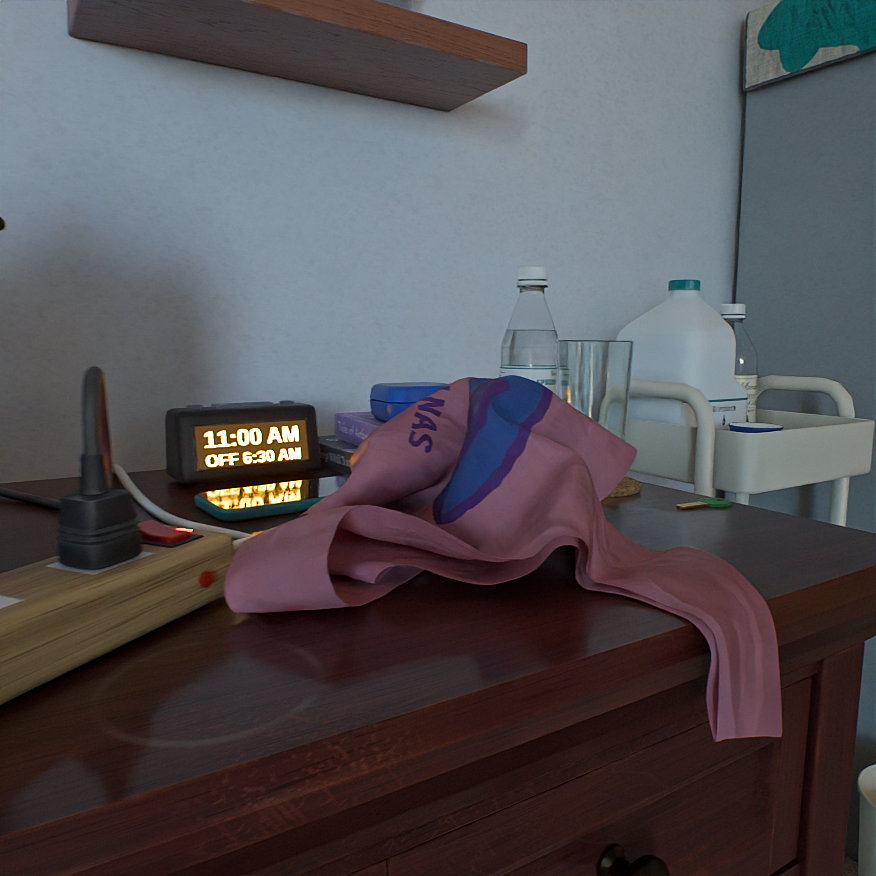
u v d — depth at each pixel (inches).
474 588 14.89
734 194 50.77
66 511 11.81
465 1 37.48
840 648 17.70
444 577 15.57
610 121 43.78
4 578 11.31
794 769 17.98
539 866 13.86
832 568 16.29
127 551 12.19
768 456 33.47
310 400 35.39
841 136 43.65
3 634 9.66
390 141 36.10
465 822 12.19
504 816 12.78
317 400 35.59
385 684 10.71
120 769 8.52
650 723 14.00
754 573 15.93
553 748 12.38
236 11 25.97
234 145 32.06
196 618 13.18
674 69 46.21
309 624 12.95
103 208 29.53
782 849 18.13
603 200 44.20
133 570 11.86
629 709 13.00
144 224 30.44
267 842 9.31
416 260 37.67
